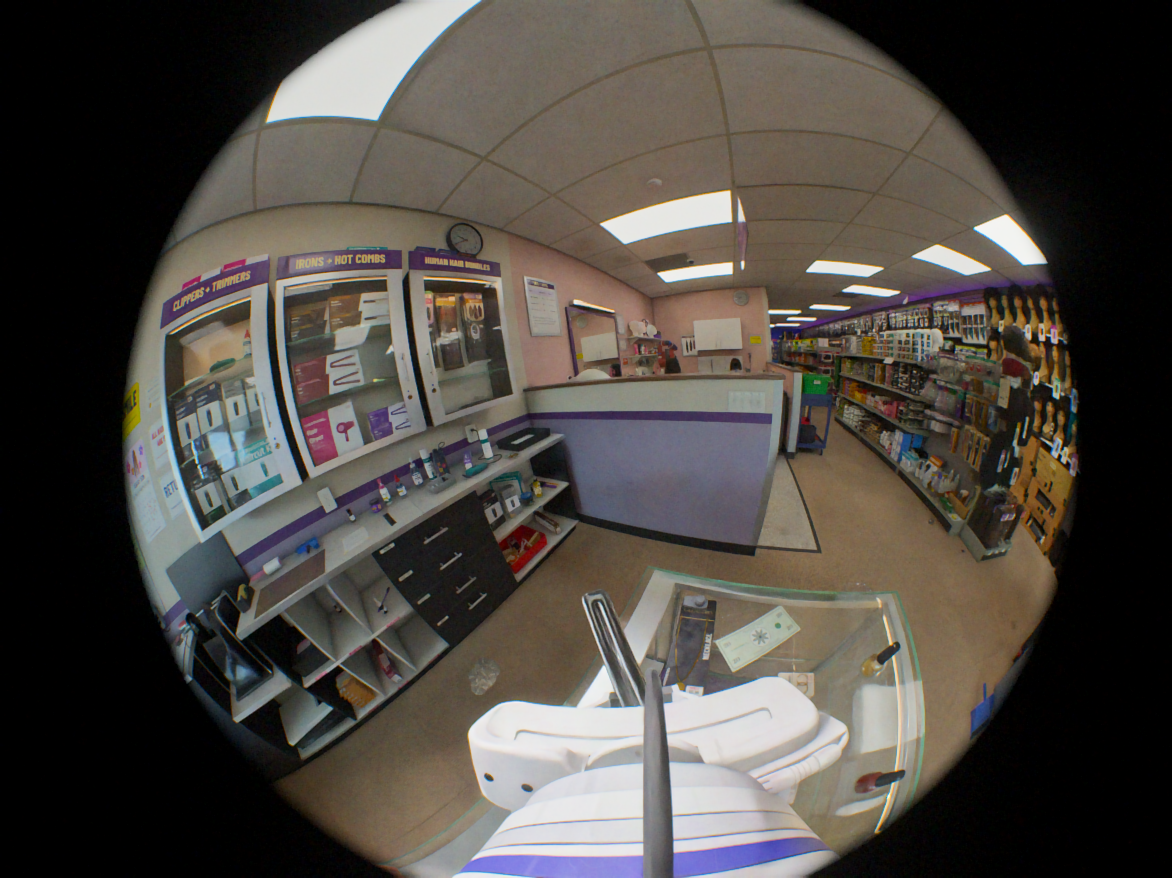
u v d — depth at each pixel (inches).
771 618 11.68
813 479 78.44
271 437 13.48
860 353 89.85
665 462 59.11
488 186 34.22
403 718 16.75
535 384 79.45
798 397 88.43
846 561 39.37
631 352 149.27
